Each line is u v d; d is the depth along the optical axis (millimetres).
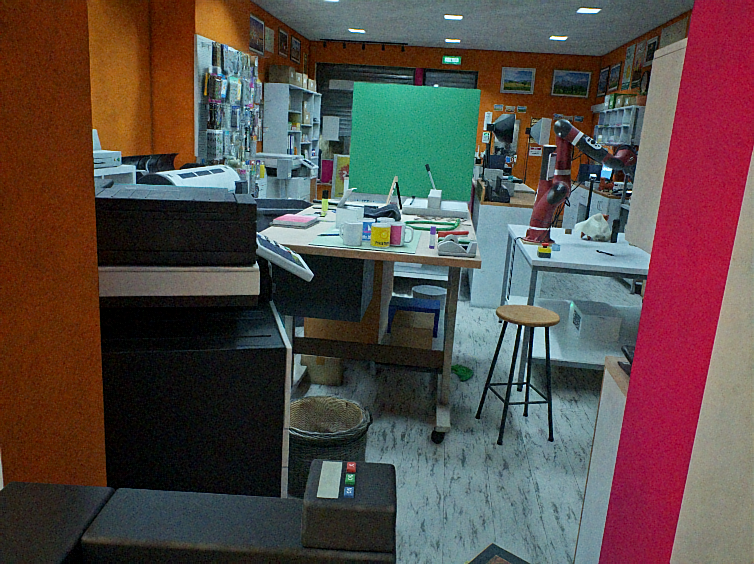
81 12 1101
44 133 1030
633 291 6290
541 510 2493
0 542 739
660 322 1028
